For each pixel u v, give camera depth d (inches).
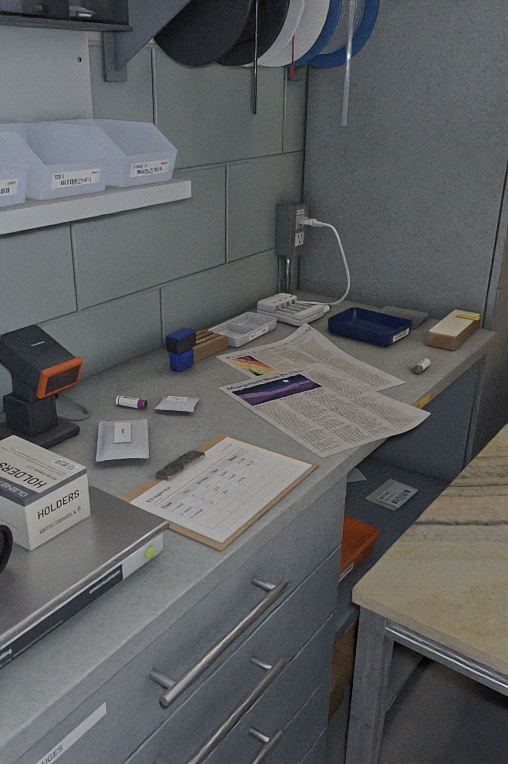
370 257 64.03
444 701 68.74
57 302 45.64
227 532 32.71
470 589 39.79
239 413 44.36
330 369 50.92
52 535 29.18
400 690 65.44
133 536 29.48
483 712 67.67
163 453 39.63
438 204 58.97
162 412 44.30
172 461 38.85
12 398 39.69
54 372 36.99
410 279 62.48
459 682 70.89
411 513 60.89
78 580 26.93
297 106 62.21
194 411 44.50
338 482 39.90
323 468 38.45
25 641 25.43
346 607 50.16
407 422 43.61
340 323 56.93
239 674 35.60
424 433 65.37
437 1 54.15
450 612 38.08
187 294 56.15
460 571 41.20
